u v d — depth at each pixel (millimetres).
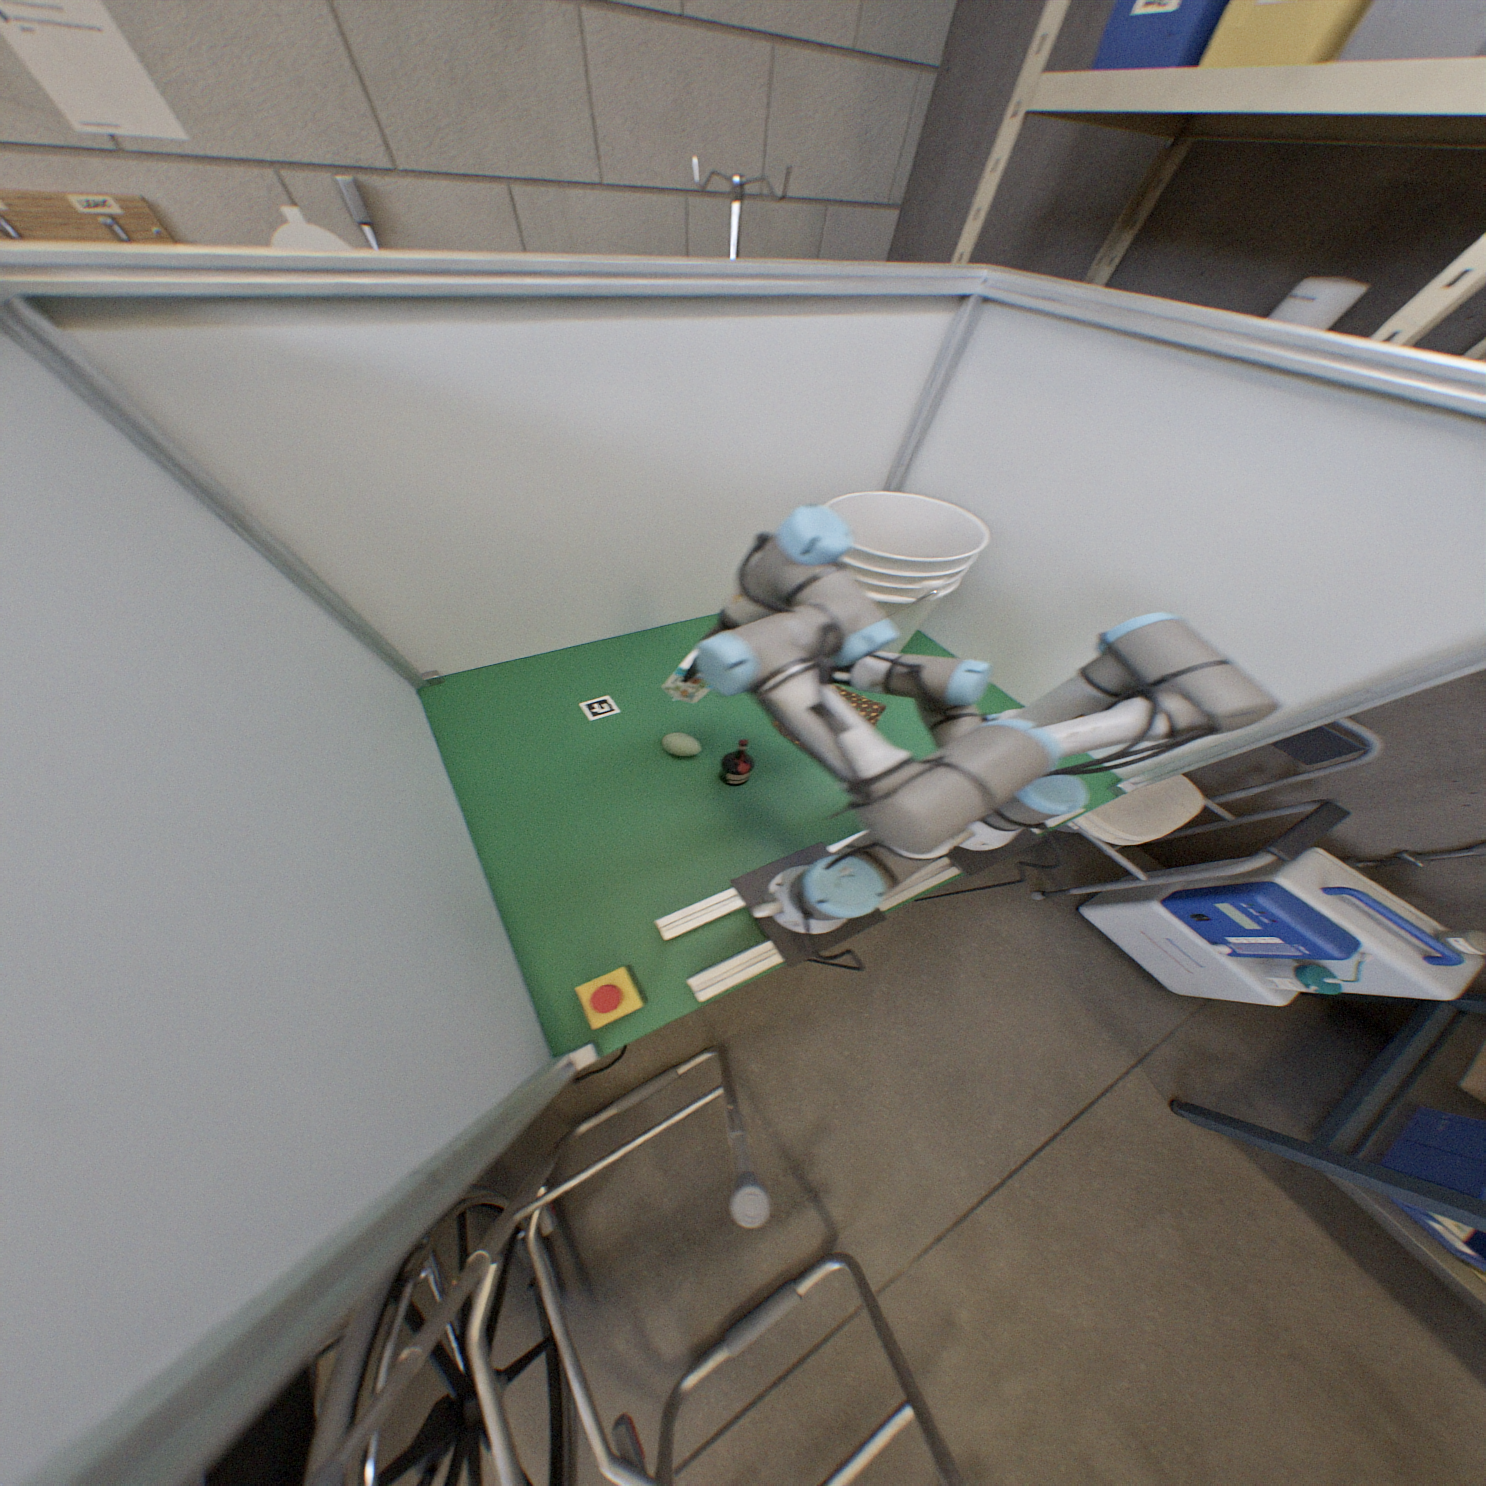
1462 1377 876
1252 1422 829
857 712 927
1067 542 759
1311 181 694
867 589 760
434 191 808
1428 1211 773
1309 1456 810
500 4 688
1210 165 755
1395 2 429
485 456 620
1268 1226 991
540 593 860
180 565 419
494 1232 655
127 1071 190
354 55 675
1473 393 407
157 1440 130
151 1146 184
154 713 302
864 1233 948
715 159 921
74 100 618
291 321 448
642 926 664
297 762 417
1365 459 482
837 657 387
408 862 503
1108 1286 922
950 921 1358
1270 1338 892
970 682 435
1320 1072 1175
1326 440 496
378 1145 278
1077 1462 792
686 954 644
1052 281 596
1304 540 544
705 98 848
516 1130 366
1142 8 532
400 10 660
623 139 849
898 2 849
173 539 432
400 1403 789
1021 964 1295
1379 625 529
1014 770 320
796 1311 878
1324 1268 956
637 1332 851
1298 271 743
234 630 441
